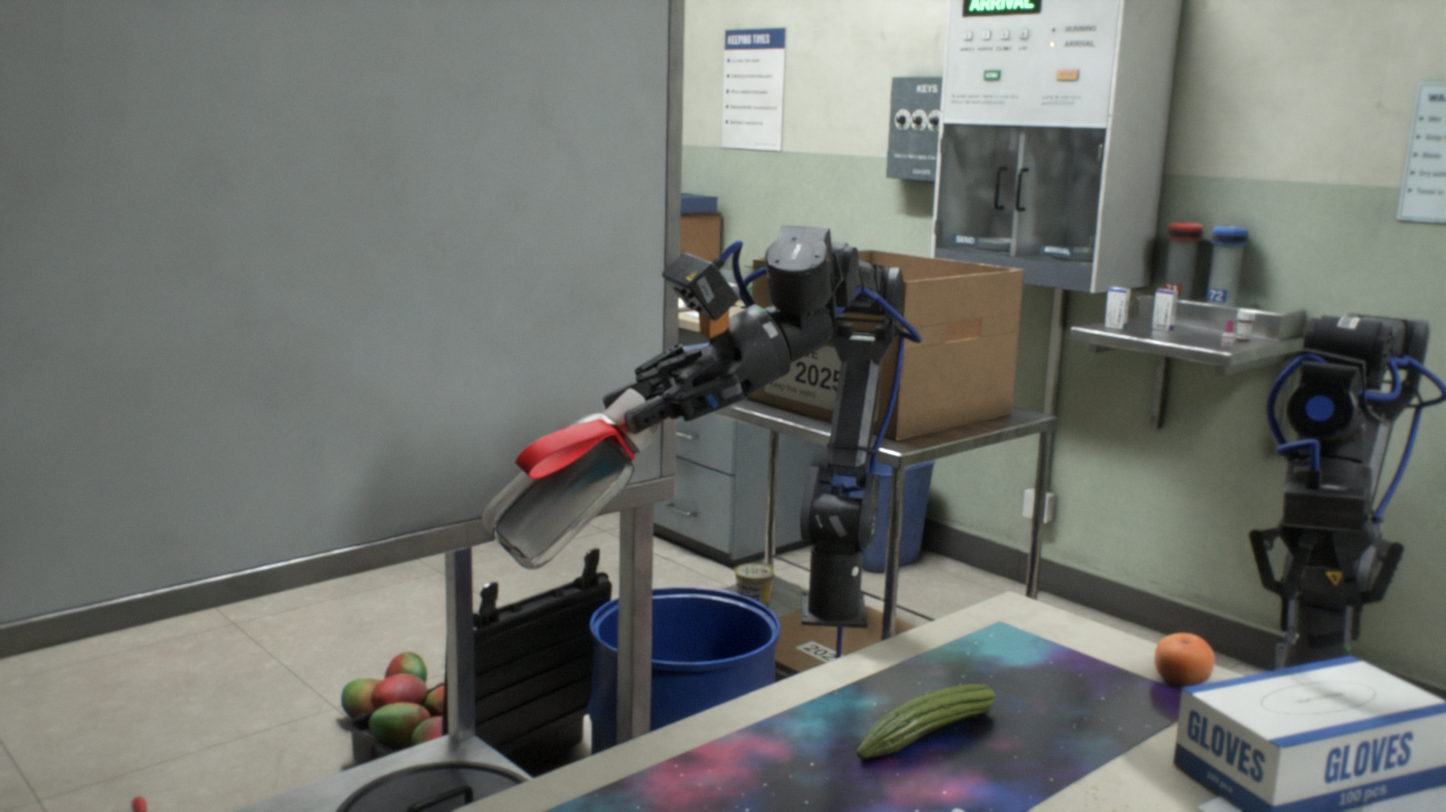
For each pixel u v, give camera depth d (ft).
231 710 9.084
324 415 4.313
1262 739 3.551
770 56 13.604
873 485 4.824
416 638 10.388
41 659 9.816
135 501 3.939
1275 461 10.009
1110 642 4.810
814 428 7.158
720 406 3.673
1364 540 3.846
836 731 4.039
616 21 4.816
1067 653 4.688
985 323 7.287
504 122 4.569
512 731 7.885
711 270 3.653
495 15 4.461
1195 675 4.393
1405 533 9.345
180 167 3.837
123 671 9.650
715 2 14.165
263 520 4.237
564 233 4.842
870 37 12.541
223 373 4.048
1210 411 10.363
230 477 4.131
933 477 12.694
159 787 8.053
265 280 4.082
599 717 6.662
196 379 3.994
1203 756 3.772
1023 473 11.855
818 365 7.307
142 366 3.874
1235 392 10.180
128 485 3.915
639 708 5.697
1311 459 3.693
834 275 4.024
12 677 9.504
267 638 10.308
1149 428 10.802
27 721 8.850
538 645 7.846
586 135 4.823
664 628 7.327
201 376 4.003
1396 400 4.646
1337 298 9.482
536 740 8.246
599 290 5.010
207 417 4.041
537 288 4.806
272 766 8.340
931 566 12.420
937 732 4.054
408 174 4.352
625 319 5.129
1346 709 3.732
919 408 7.017
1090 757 3.927
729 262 14.578
